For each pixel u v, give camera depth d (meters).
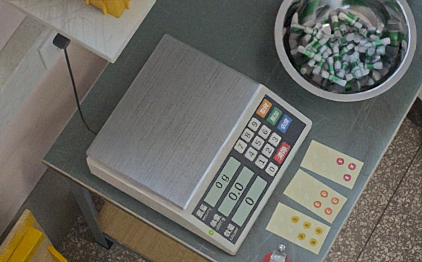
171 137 1.985
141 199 2.021
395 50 2.106
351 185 2.066
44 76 2.047
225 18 2.195
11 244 2.101
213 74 2.029
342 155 2.088
